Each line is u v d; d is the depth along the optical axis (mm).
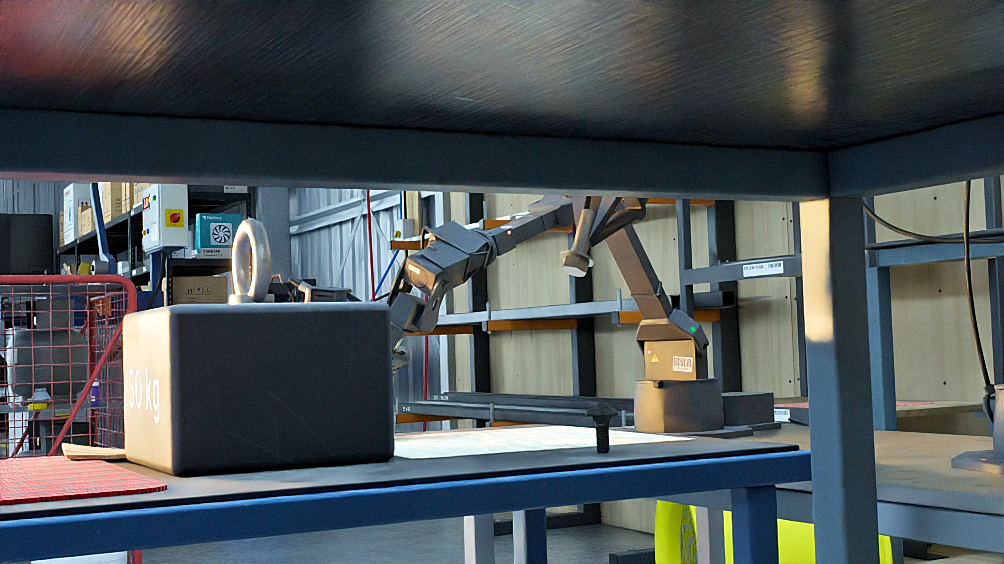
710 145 1035
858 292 1098
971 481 1175
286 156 865
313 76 726
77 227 12100
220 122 845
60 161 796
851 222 1099
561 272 5163
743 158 1048
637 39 663
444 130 922
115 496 981
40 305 4334
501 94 797
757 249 4065
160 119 826
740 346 4146
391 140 902
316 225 8386
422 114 856
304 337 1169
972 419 3300
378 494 1020
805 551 2547
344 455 1181
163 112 818
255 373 1146
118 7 569
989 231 2474
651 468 1144
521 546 1631
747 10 612
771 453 1219
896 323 3534
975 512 1098
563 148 968
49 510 915
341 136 884
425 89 773
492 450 1279
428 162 914
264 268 1220
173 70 699
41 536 900
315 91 768
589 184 977
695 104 853
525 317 4660
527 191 975
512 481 1077
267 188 8818
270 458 1148
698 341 1812
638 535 4600
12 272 13328
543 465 1114
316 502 996
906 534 1159
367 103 811
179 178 838
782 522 2571
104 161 808
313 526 993
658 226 4553
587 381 4914
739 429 1811
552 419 4444
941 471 1266
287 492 998
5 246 12977
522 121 896
